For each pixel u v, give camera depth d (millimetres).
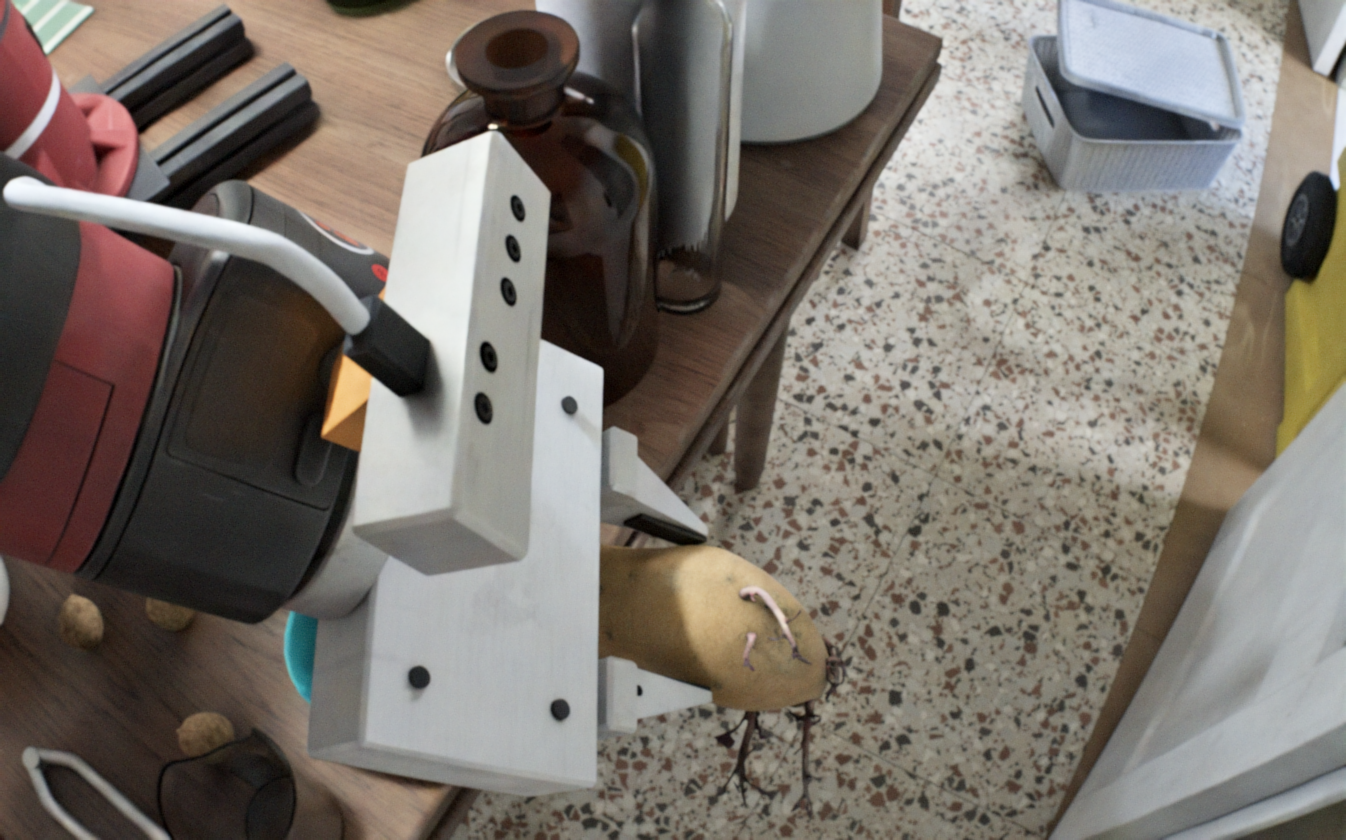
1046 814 1203
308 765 533
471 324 194
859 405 1519
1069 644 1321
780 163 747
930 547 1402
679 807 1233
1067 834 1106
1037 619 1342
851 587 1377
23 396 184
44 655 562
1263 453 1457
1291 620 811
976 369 1546
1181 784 828
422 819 519
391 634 256
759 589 345
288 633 525
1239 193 1735
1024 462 1464
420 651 260
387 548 189
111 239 219
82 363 196
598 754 1270
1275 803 675
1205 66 1707
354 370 217
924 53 810
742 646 342
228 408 220
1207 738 843
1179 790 822
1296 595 862
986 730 1267
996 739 1260
